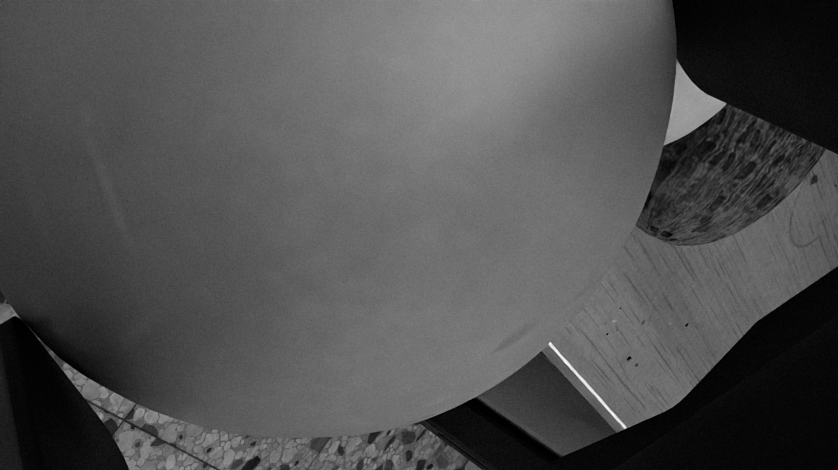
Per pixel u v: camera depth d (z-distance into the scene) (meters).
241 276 0.102
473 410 1.099
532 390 1.079
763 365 0.072
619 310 0.667
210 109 0.098
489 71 0.098
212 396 0.111
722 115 0.518
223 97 0.098
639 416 0.744
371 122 0.097
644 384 0.730
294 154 0.097
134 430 1.757
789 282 0.825
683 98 0.157
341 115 0.096
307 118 0.097
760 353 0.073
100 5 0.100
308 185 0.098
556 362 0.674
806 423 0.066
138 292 0.106
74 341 0.115
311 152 0.097
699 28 0.131
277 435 0.121
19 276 0.114
